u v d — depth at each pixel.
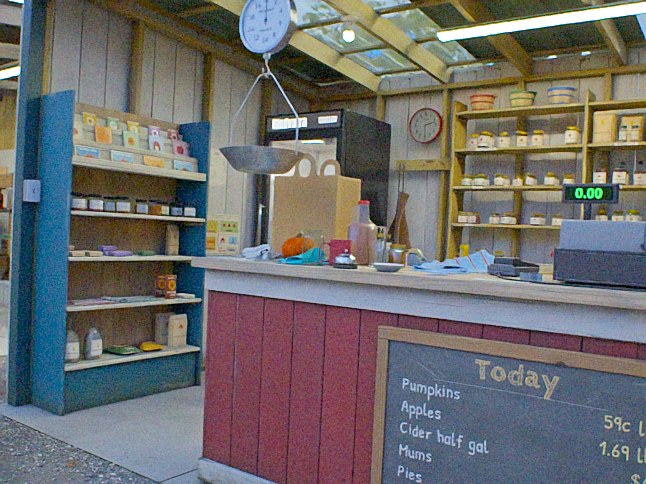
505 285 1.730
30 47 3.375
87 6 3.730
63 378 3.294
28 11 3.384
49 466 2.610
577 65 4.329
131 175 3.942
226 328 2.451
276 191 2.744
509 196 4.608
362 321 2.084
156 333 4.065
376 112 5.291
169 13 4.245
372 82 5.183
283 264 2.218
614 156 4.181
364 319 2.080
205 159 4.090
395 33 4.168
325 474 2.163
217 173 4.686
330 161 2.832
